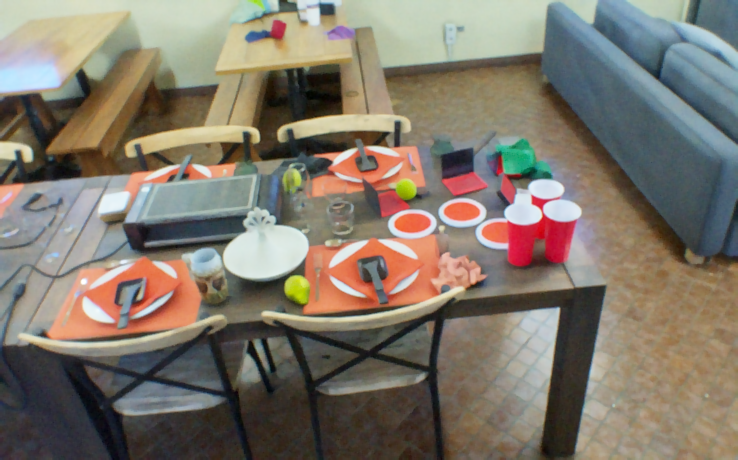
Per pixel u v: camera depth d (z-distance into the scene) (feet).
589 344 5.850
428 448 7.056
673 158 9.371
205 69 16.109
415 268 5.671
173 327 5.380
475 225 6.305
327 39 11.893
